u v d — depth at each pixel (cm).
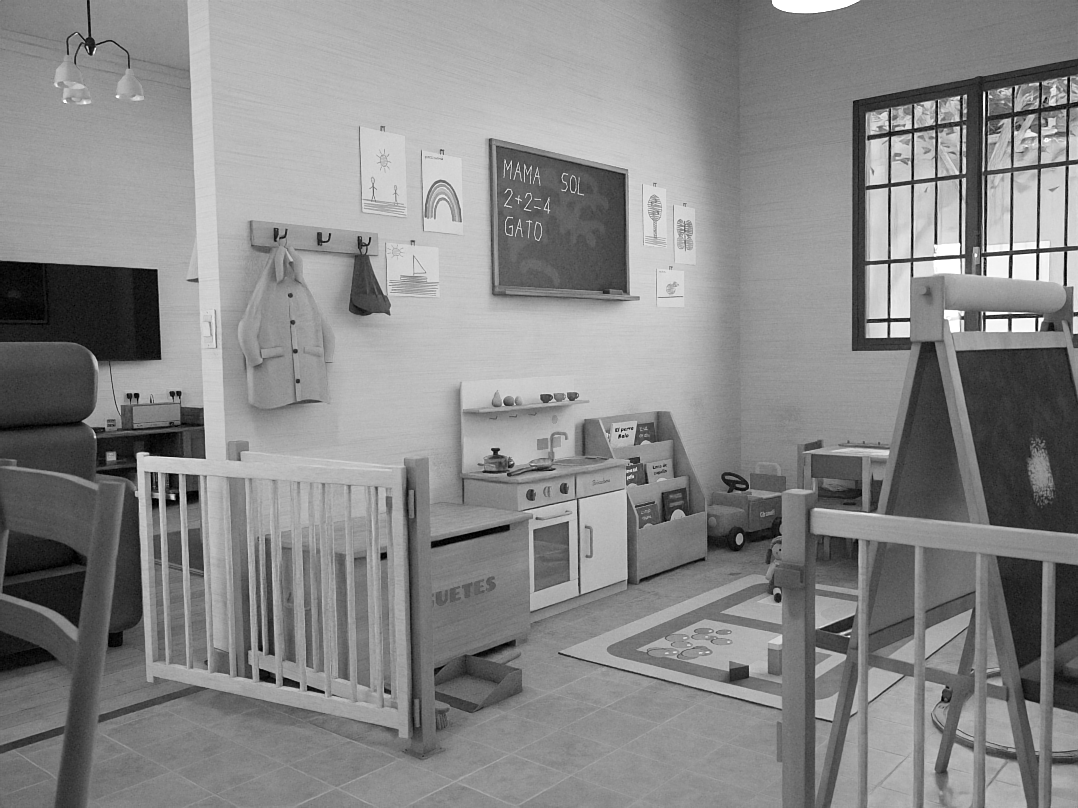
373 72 335.1
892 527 163.4
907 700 276.6
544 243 407.3
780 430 530.9
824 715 264.9
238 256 296.5
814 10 348.3
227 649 301.1
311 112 315.7
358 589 278.0
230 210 293.9
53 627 114.9
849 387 503.8
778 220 524.2
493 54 381.4
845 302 502.4
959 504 198.5
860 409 500.7
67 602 325.3
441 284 363.1
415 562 241.7
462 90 368.7
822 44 502.1
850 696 185.3
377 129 337.2
